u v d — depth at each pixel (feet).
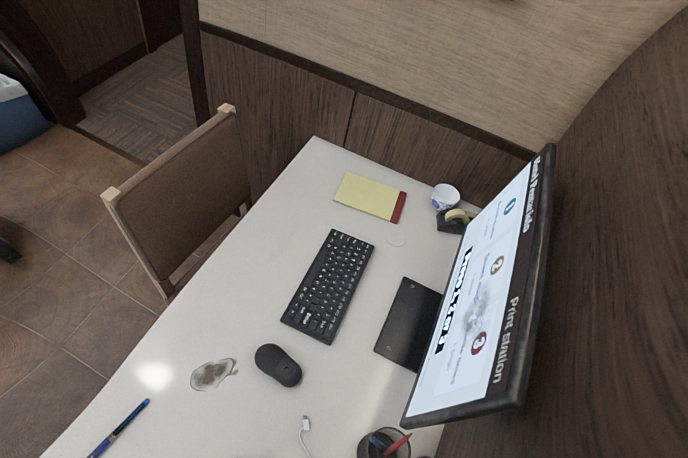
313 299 2.862
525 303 1.530
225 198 3.713
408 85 3.231
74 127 6.978
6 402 4.202
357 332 2.813
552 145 2.224
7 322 4.668
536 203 1.954
